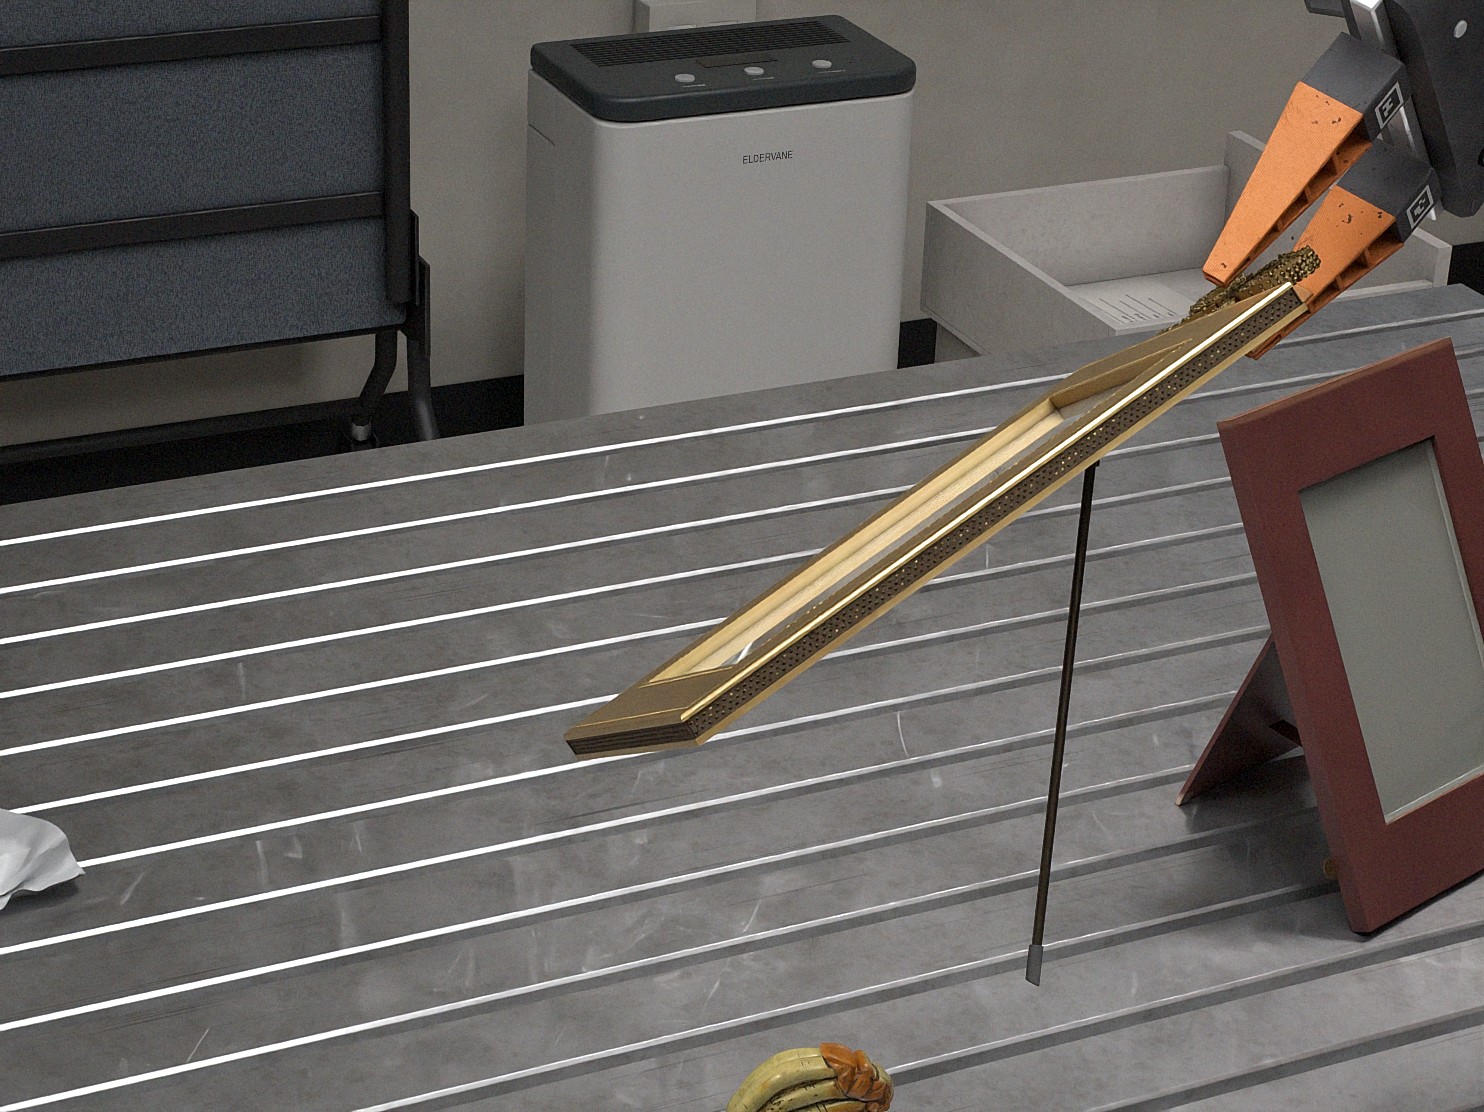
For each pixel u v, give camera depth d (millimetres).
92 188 2900
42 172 2874
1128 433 941
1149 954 1278
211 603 1523
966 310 3139
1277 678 1368
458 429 3418
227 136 2935
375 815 1362
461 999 1231
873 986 1250
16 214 2880
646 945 1270
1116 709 1462
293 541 1588
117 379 3229
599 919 1286
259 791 1366
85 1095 1169
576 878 1313
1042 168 3600
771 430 1734
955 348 3219
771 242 2999
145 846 1323
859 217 3029
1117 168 3644
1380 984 1265
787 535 1616
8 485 3225
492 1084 1184
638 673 1476
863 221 3032
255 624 1506
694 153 2924
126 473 3275
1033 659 1504
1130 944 1284
